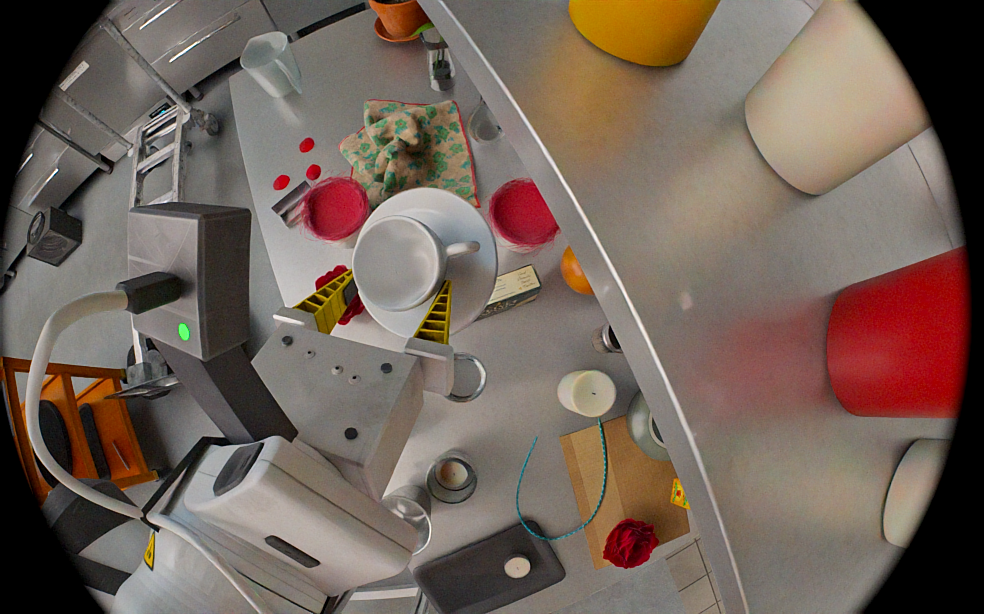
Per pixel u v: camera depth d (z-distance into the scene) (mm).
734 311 139
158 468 1446
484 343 638
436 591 572
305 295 648
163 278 94
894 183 150
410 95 703
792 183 144
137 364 1238
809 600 119
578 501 597
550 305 646
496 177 677
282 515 114
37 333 1533
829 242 144
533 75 153
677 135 150
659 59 148
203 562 114
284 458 117
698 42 159
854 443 130
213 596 108
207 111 1710
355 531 121
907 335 88
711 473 130
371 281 309
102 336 1535
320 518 116
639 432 541
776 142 135
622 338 159
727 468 131
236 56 1566
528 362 633
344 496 124
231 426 144
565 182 146
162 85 1174
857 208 147
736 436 132
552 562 573
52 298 1566
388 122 632
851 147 104
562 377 630
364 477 186
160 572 107
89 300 70
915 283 88
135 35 1054
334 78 712
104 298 75
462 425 620
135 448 1263
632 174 147
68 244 1526
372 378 218
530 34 157
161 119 1420
